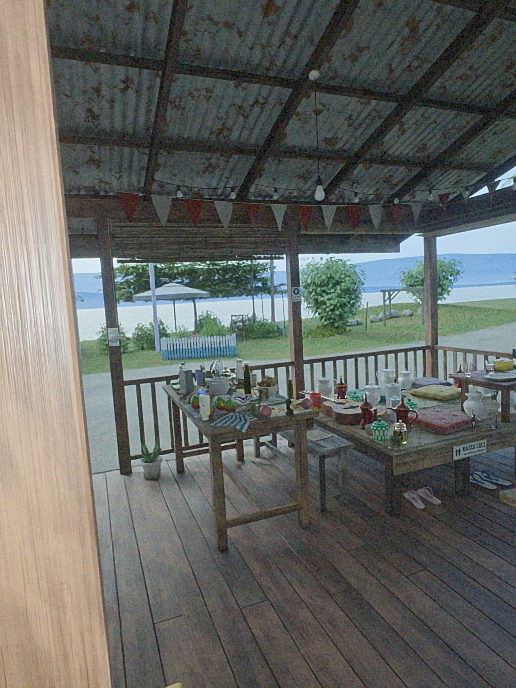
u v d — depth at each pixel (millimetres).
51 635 362
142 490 3323
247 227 3937
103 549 2539
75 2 2035
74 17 2111
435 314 4771
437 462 2775
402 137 3563
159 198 3562
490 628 1786
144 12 2138
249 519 2523
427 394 3924
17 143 327
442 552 2323
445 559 2263
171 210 3663
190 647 1779
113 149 3136
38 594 356
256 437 3867
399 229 4508
